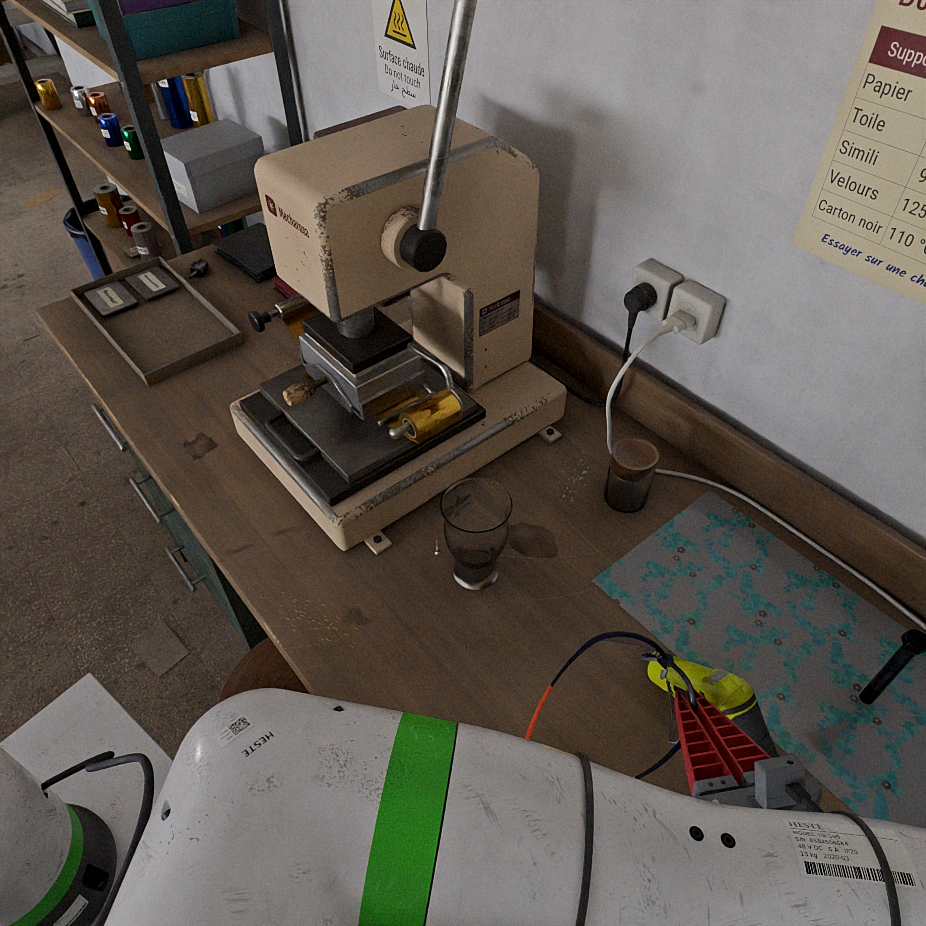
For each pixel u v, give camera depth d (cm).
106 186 229.8
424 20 119.8
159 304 144.5
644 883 38.4
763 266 92.6
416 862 37.4
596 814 39.7
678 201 98.0
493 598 97.6
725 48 83.1
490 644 92.9
